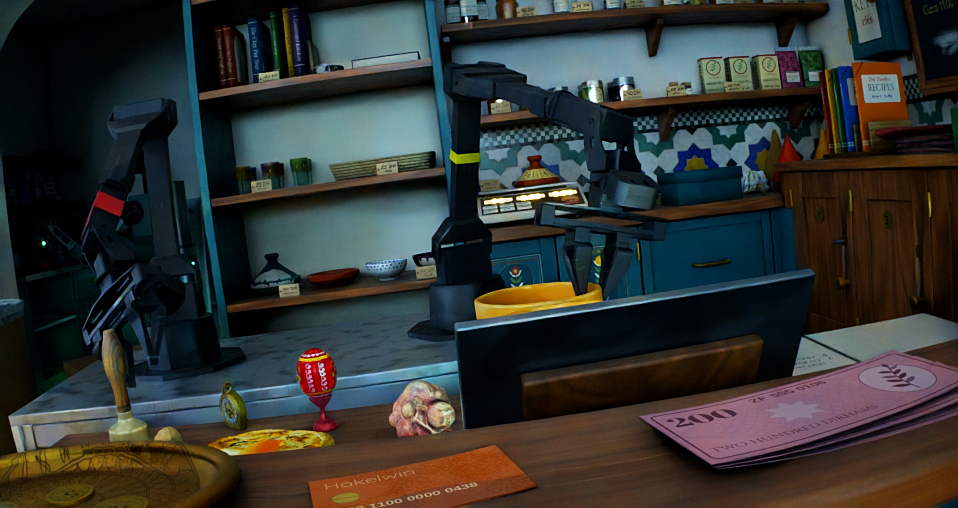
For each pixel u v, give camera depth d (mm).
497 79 1026
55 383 3623
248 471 336
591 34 2320
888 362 340
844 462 254
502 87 1010
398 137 2310
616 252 824
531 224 1946
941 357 351
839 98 1763
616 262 826
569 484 282
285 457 352
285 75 2136
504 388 475
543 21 2113
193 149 4760
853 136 1736
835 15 2126
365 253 2341
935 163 1204
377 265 2112
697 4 2175
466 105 1143
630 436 325
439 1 2284
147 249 4809
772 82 2257
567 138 2346
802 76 2280
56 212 4709
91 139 4708
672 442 309
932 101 1692
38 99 4500
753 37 2347
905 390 298
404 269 2171
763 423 297
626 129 843
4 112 4013
